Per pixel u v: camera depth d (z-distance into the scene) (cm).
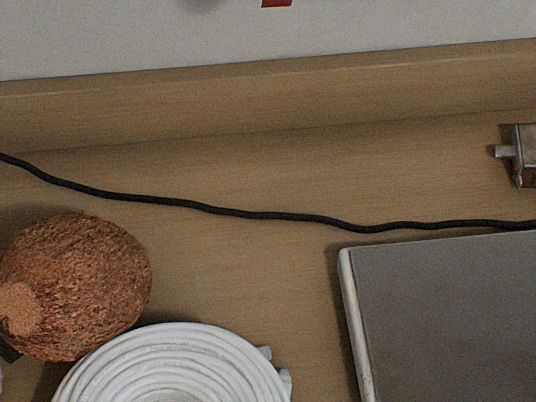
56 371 94.3
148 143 106.9
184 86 101.9
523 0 102.1
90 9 97.0
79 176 104.8
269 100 104.6
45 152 106.2
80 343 87.7
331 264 100.1
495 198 104.1
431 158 106.4
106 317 87.8
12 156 105.9
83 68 102.1
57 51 100.2
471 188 104.6
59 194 103.7
